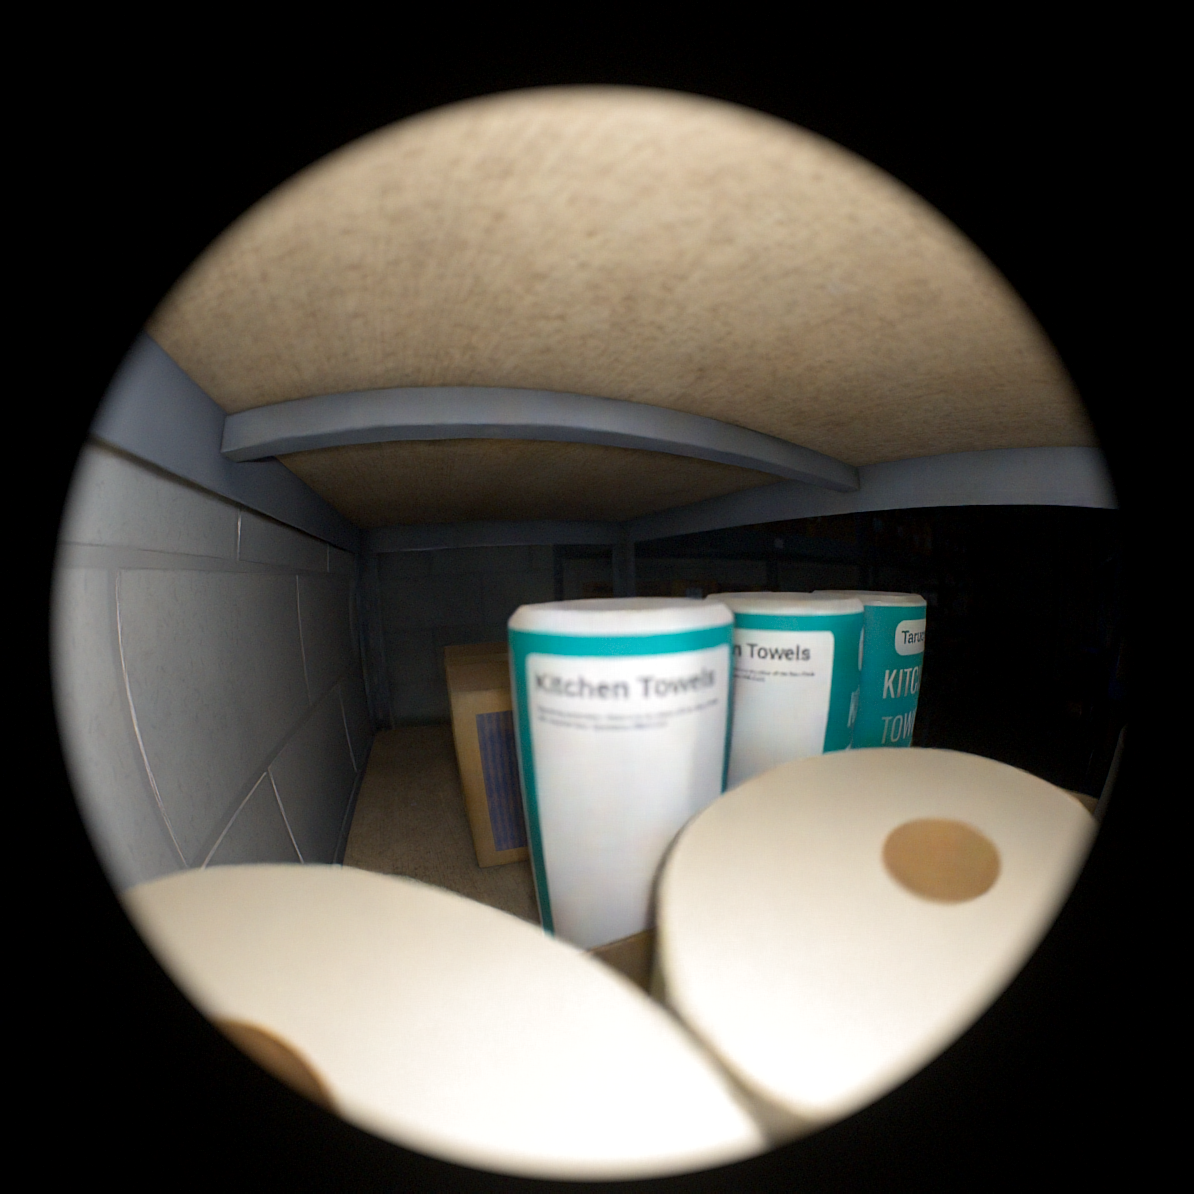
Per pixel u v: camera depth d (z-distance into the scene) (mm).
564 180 66
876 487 362
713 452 304
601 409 256
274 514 278
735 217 79
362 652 734
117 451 79
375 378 187
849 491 396
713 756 192
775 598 298
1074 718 1430
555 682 179
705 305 142
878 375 172
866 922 70
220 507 237
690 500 676
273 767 326
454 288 122
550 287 131
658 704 172
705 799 192
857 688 240
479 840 374
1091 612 2130
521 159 54
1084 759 575
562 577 1637
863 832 110
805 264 96
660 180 65
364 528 729
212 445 149
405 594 1456
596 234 96
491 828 377
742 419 291
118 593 104
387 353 163
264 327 99
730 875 105
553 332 170
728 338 170
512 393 232
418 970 68
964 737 2470
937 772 133
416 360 178
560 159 56
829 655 221
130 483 102
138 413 66
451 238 89
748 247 95
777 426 297
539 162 56
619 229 93
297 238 57
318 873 96
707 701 183
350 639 837
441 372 199
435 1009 56
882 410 220
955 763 135
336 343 138
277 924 67
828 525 1742
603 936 193
